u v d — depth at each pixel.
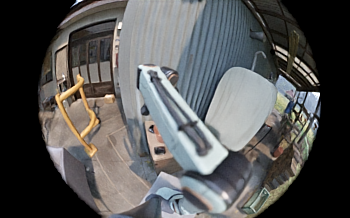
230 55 0.744
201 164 0.057
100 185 0.388
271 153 1.082
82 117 1.219
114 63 1.754
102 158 0.787
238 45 0.720
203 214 0.334
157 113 0.108
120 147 1.092
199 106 0.937
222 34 0.583
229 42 0.655
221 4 0.396
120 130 1.378
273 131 1.829
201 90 0.839
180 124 0.075
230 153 0.068
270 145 1.323
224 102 0.670
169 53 0.532
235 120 0.571
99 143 0.976
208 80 0.812
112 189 0.445
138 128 0.770
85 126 1.089
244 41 0.722
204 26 0.507
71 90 0.466
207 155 0.062
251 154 1.212
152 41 0.448
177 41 0.515
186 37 0.520
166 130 0.093
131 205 0.344
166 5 0.335
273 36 0.752
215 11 0.436
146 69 0.155
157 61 0.534
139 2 0.256
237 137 0.548
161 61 0.549
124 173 0.752
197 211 0.055
